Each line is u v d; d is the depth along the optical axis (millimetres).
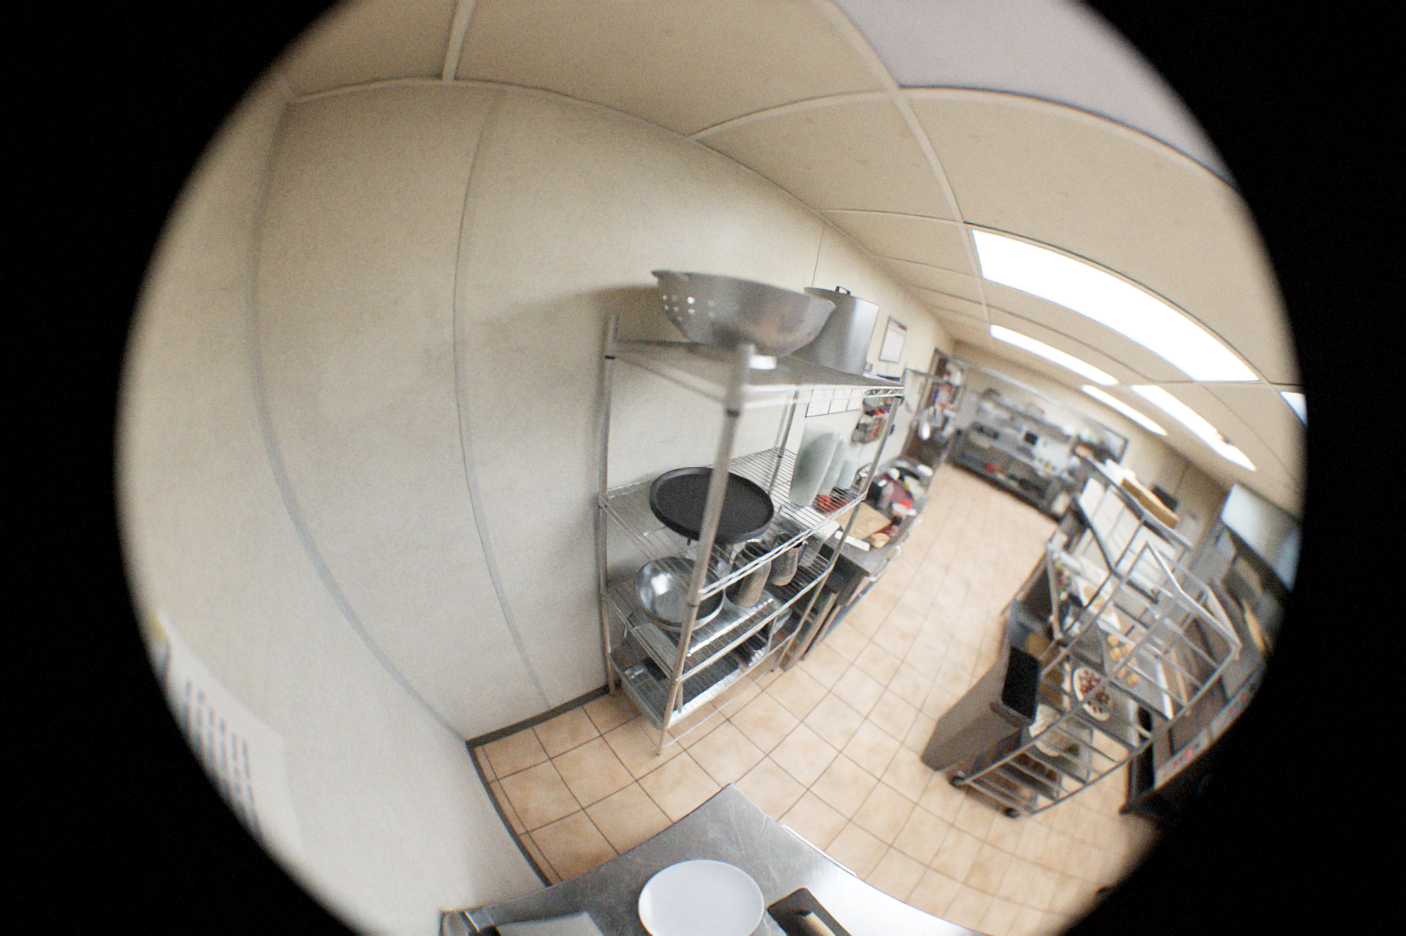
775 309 558
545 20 154
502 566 847
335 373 380
